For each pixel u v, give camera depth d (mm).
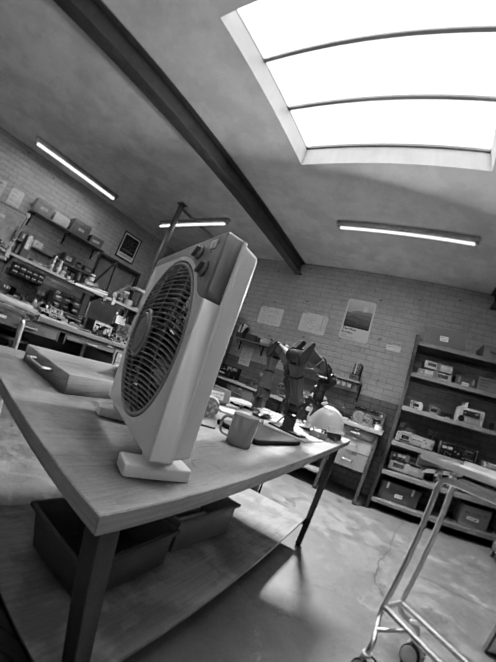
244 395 3698
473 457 2396
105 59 1590
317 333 4111
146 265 5473
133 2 1115
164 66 1624
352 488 3312
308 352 1311
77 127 2514
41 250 3499
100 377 993
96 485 330
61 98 2065
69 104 2148
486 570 1583
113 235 4695
